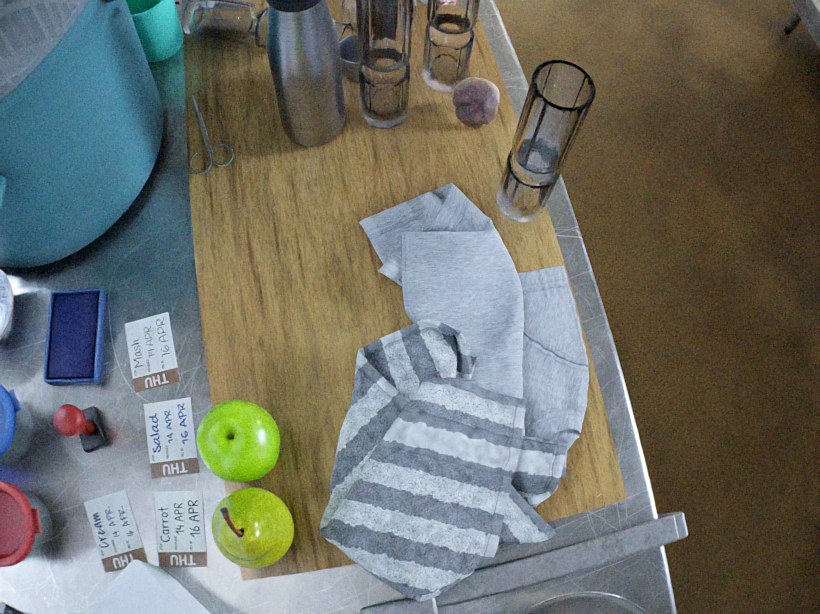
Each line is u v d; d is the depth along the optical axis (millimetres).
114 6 512
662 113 1837
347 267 681
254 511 520
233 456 553
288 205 702
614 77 1873
